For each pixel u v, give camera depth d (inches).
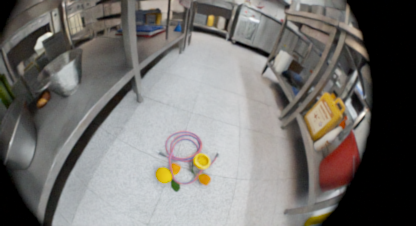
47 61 11.98
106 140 16.81
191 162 16.54
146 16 43.45
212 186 13.54
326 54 7.75
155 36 32.94
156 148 17.68
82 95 12.03
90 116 10.80
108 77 15.43
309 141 11.01
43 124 6.78
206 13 82.13
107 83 14.41
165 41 29.47
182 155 17.33
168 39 31.19
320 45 11.68
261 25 53.54
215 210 10.30
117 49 23.70
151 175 14.15
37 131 5.56
